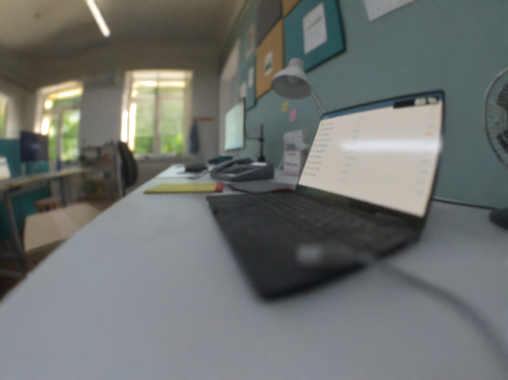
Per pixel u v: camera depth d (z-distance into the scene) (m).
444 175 0.427
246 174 0.688
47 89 2.445
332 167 0.361
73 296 0.080
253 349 0.073
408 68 0.478
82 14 1.496
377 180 0.259
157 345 0.067
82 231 0.186
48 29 1.316
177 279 0.127
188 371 0.056
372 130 0.294
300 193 0.415
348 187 0.308
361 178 0.289
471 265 0.103
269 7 1.347
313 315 0.095
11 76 1.409
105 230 0.200
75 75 2.719
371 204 0.257
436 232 0.192
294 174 0.916
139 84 3.399
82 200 3.190
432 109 0.194
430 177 0.184
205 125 4.149
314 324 0.088
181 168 1.566
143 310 0.090
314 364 0.062
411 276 0.107
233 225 0.216
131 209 0.303
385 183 0.245
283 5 1.124
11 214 0.747
